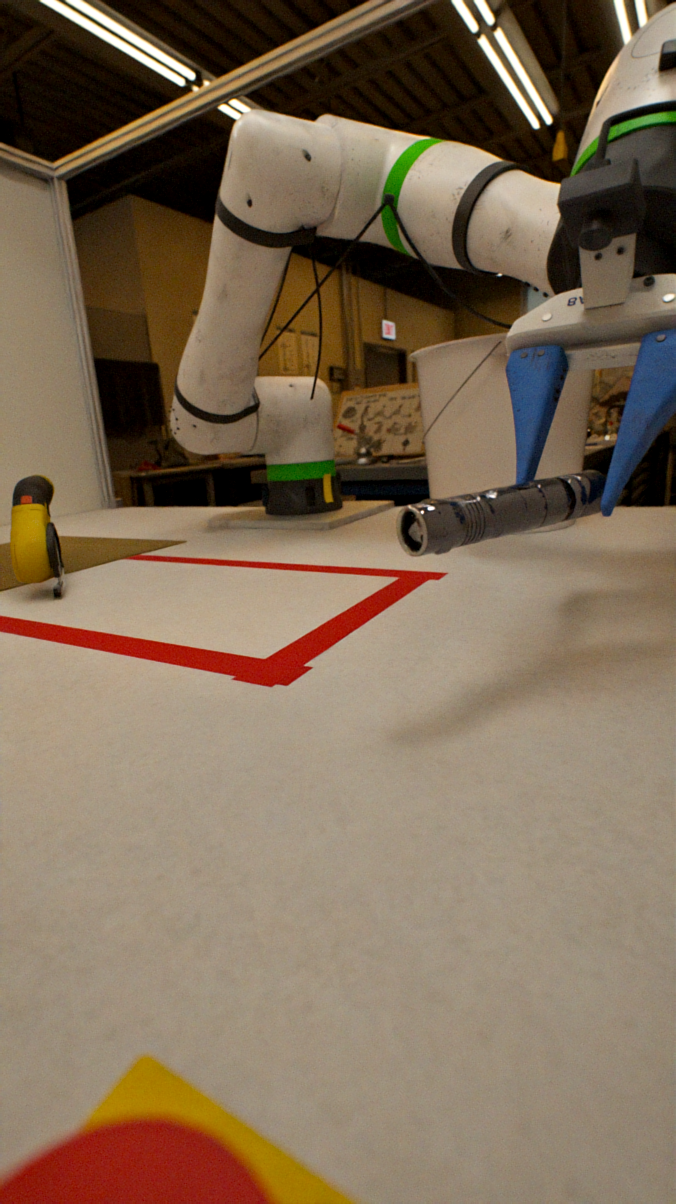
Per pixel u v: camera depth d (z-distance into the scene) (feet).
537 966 0.543
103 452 5.295
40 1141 0.433
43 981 0.565
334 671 1.262
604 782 0.809
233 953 0.581
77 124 15.223
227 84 3.735
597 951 0.554
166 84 10.106
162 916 0.634
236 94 3.762
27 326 4.677
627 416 1.010
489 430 2.540
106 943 0.604
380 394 7.838
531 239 1.835
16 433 4.664
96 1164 0.200
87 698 1.216
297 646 1.428
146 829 0.781
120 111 14.646
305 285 18.647
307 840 0.737
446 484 2.770
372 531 3.046
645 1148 0.403
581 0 11.952
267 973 0.556
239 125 2.084
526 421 1.118
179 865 0.709
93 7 8.404
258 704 1.130
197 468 12.788
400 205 2.233
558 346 1.150
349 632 1.502
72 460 5.114
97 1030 0.513
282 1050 0.485
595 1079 0.447
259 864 0.701
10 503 4.664
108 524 4.189
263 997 0.533
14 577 2.495
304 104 12.946
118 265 13.741
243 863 0.705
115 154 4.398
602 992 0.514
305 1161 0.409
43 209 4.720
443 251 2.188
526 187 1.891
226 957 0.577
